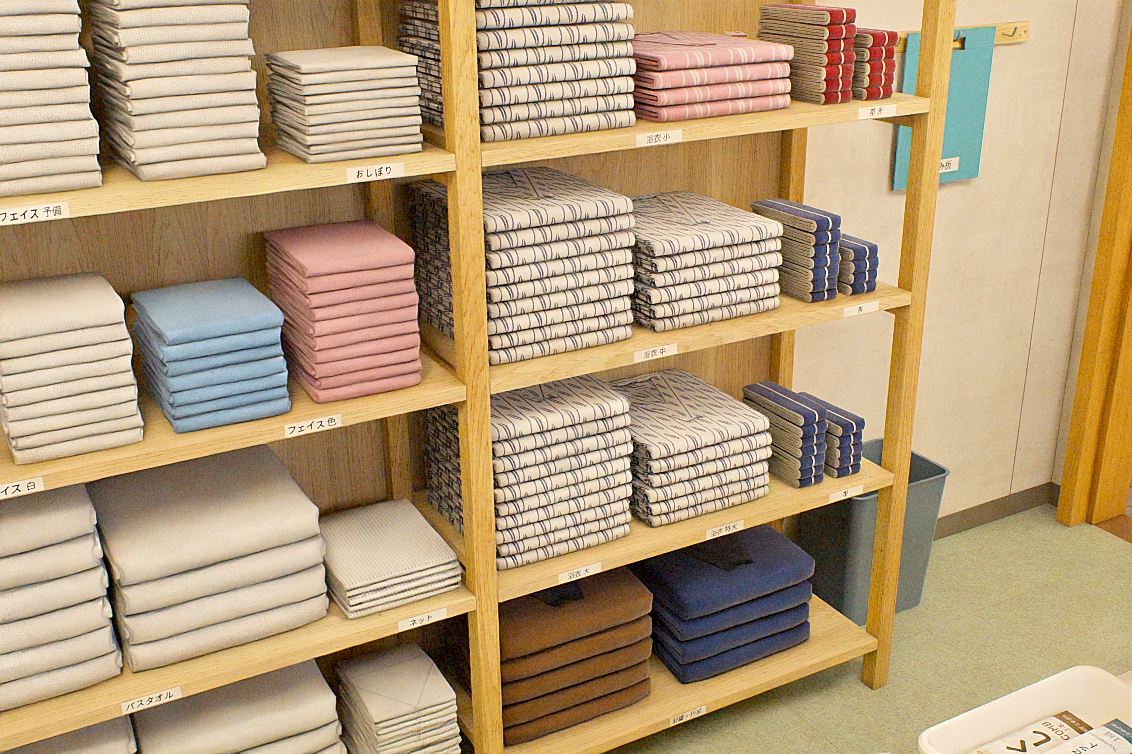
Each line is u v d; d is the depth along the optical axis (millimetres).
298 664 2102
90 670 1786
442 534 2234
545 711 2255
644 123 1960
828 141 2616
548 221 1905
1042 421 3284
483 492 1962
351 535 2088
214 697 2018
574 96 1862
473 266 1822
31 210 1500
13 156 1506
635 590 2323
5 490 1594
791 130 2508
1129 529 3262
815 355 2800
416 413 2330
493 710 2119
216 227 2031
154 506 1911
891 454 2424
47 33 1484
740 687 2423
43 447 1639
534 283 1932
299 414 1786
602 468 2116
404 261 1793
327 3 2001
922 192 2218
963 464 3182
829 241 2195
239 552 1842
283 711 1982
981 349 3071
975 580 3032
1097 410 3166
